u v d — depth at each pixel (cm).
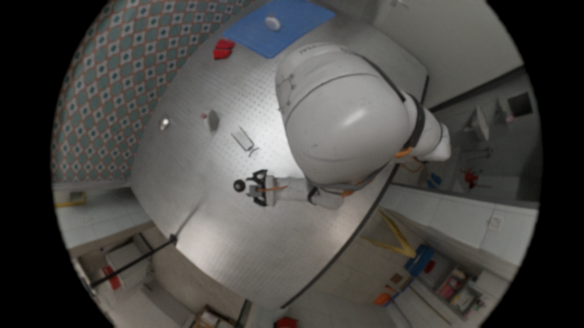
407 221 96.8
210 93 62.6
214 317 117.9
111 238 34.2
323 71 7.7
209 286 136.7
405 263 138.9
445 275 91.3
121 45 17.6
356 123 6.3
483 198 31.2
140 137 60.7
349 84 6.9
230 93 62.6
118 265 66.7
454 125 117.1
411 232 140.8
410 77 63.6
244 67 63.5
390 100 6.4
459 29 28.4
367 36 64.4
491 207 24.1
